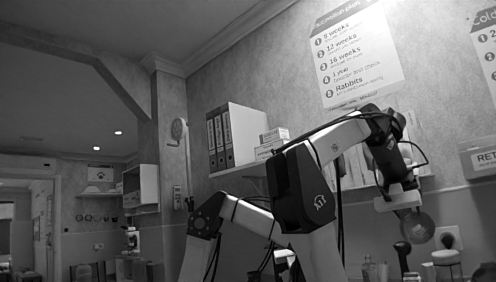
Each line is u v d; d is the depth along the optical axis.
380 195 0.622
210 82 1.879
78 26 1.503
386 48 1.101
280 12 1.510
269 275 1.359
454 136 0.909
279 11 1.507
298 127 1.357
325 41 1.301
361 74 1.166
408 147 0.940
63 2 1.311
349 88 1.197
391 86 1.075
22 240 5.882
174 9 1.502
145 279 1.579
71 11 1.382
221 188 1.692
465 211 0.857
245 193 1.552
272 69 1.512
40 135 3.162
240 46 1.710
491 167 0.725
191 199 1.503
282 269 1.098
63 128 3.055
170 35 1.716
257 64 1.593
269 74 1.523
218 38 1.769
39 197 5.767
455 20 0.927
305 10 1.400
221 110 1.323
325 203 0.412
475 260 0.816
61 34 1.539
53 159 3.726
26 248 5.899
